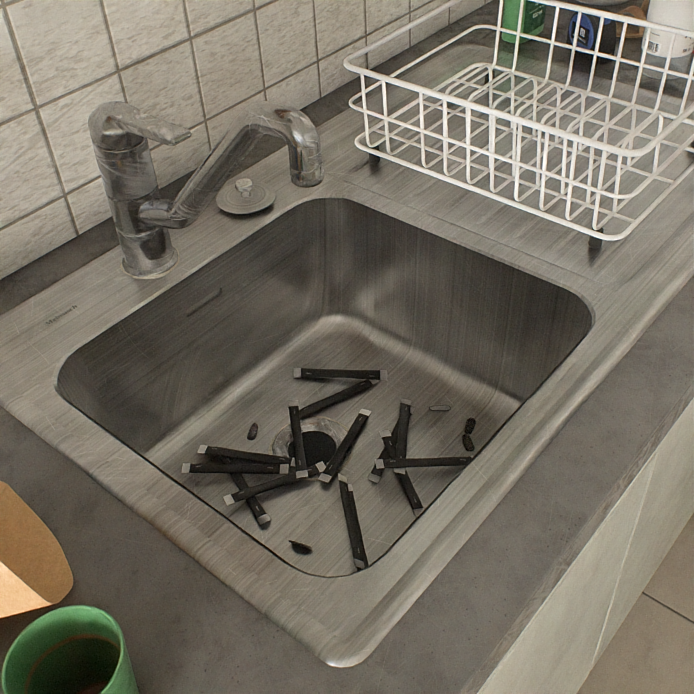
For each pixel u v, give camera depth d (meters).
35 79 0.802
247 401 0.966
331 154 1.029
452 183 0.928
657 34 1.094
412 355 1.003
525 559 0.589
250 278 0.931
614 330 0.759
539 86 1.085
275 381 0.988
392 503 0.850
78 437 0.693
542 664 0.949
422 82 1.153
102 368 0.812
